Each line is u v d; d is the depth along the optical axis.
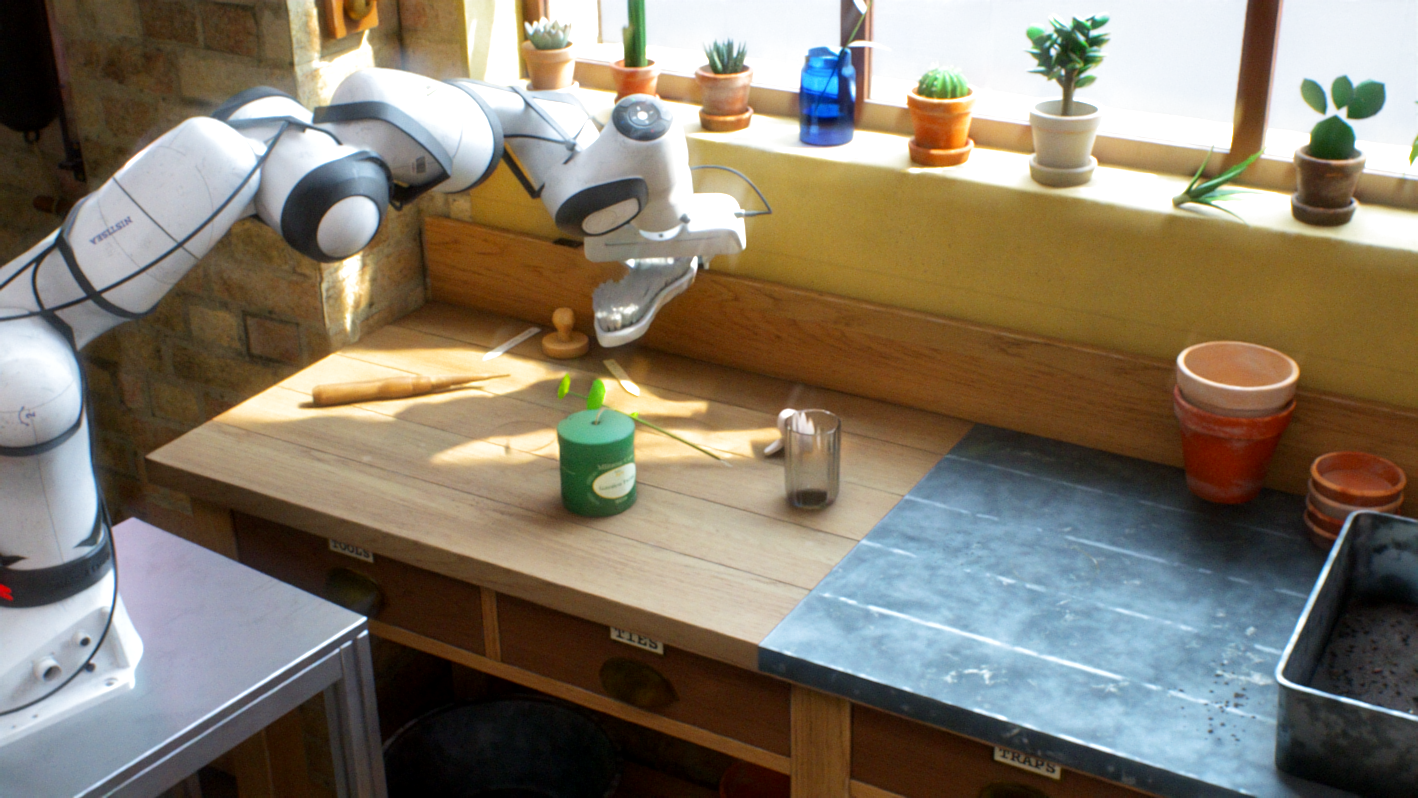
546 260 2.520
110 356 3.147
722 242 2.215
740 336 2.400
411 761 2.619
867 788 1.876
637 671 1.967
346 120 1.745
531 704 2.679
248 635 1.866
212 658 1.828
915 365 2.278
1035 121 2.113
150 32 2.462
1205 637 1.819
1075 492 2.098
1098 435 2.184
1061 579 1.924
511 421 2.293
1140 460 2.168
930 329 2.246
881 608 1.878
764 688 1.895
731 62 2.320
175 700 1.763
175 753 1.718
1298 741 1.591
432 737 2.650
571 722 2.658
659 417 2.296
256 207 1.742
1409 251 1.926
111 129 2.577
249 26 2.365
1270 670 1.764
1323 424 2.032
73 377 1.613
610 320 2.192
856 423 2.271
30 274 1.672
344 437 2.260
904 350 2.278
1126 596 1.891
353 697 1.908
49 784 1.646
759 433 2.251
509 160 2.060
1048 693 1.735
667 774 2.716
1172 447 2.140
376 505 2.098
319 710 2.871
